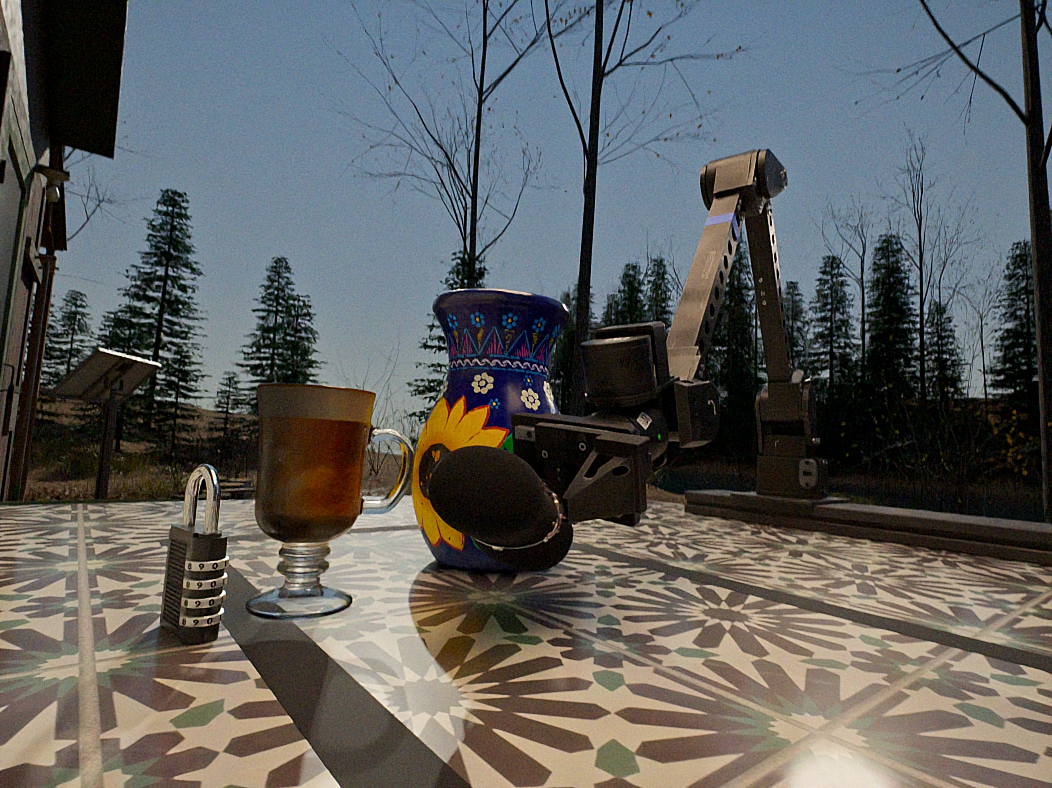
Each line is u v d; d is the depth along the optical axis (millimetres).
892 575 563
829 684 285
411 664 287
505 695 256
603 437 358
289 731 217
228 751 201
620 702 254
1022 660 333
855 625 388
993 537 698
